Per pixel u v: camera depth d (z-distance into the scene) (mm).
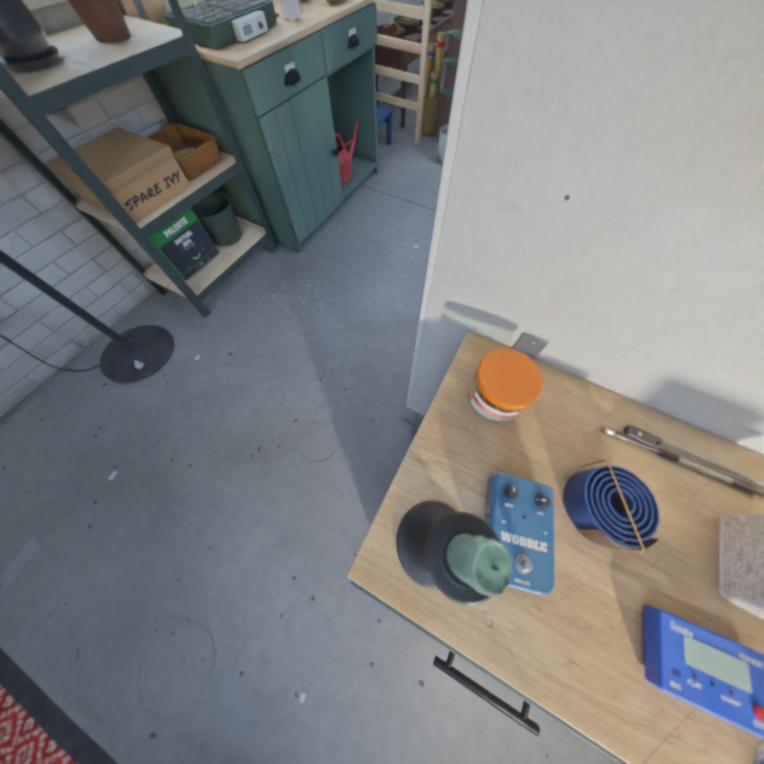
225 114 1271
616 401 472
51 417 1305
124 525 1118
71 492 1167
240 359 1464
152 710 893
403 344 1528
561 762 863
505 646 330
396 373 1448
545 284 388
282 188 1471
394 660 958
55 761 838
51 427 1285
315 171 1625
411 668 950
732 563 358
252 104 1176
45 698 899
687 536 385
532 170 294
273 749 862
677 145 234
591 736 299
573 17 209
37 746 850
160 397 1361
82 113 1139
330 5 1386
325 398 1378
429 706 911
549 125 261
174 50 1006
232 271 1600
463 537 206
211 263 1573
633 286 336
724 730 303
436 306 526
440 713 904
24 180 1082
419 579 351
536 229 337
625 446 438
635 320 368
